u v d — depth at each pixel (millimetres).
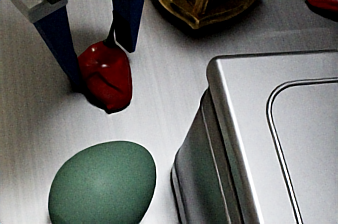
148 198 341
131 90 412
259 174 261
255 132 272
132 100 419
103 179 321
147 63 437
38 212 365
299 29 482
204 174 315
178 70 439
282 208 255
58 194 324
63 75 419
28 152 384
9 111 397
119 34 419
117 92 405
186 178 353
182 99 427
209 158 304
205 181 315
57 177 333
